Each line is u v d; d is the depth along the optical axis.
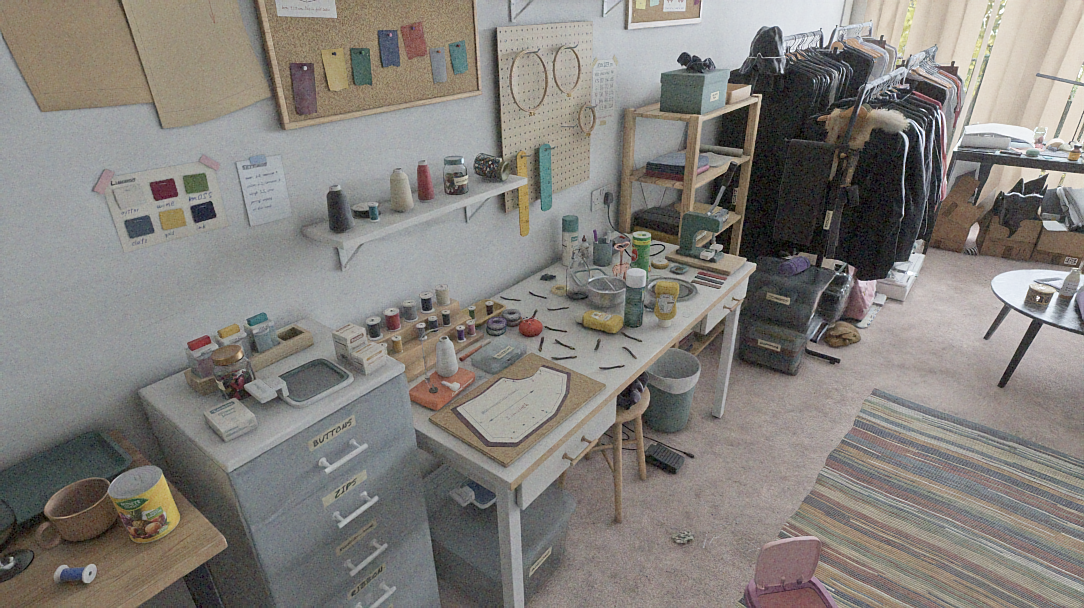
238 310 1.392
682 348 2.951
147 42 1.102
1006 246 4.156
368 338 1.656
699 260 2.309
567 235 2.274
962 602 1.828
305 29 1.321
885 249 2.797
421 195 1.611
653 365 2.639
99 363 1.191
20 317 1.069
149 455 1.320
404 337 1.717
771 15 3.508
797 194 2.815
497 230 2.058
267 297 1.441
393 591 1.438
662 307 1.860
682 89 2.354
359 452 1.221
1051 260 4.069
